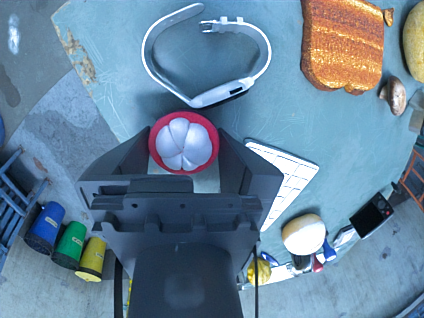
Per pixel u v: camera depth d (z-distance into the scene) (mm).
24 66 440
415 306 440
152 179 74
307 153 181
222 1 75
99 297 1465
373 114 137
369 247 999
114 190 75
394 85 85
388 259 846
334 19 66
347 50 83
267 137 165
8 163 690
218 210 71
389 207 220
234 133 160
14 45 309
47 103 666
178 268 64
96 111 782
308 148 176
